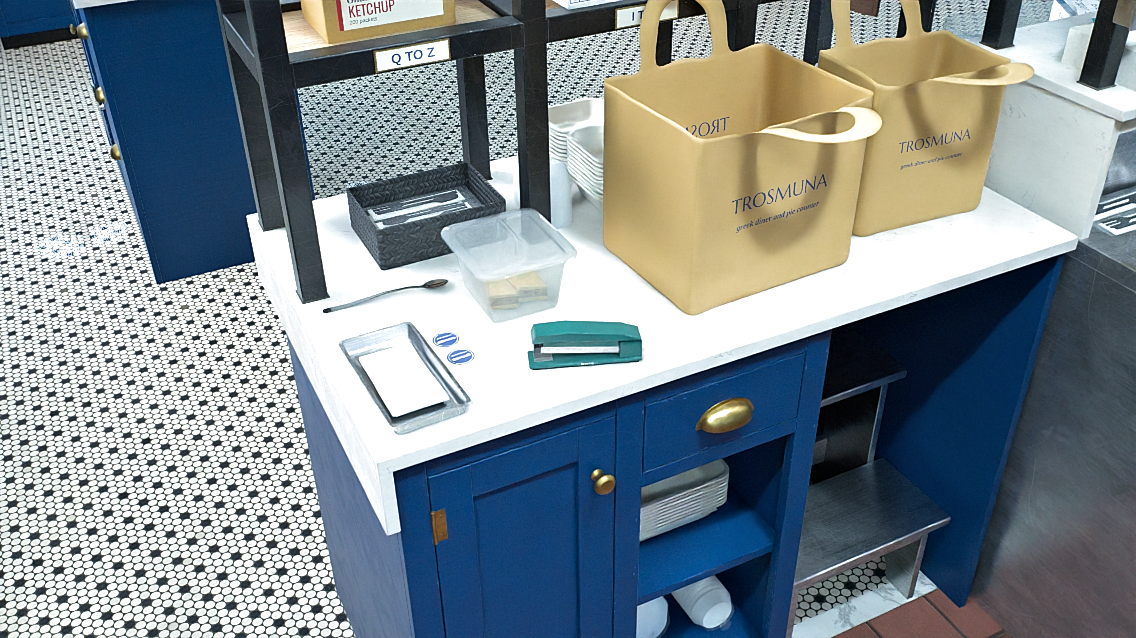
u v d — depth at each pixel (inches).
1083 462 76.03
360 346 60.33
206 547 97.53
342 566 84.29
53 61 204.69
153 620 90.54
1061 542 80.00
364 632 82.50
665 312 63.35
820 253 65.97
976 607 90.50
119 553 97.06
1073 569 79.61
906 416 90.05
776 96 69.31
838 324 63.40
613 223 67.69
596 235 71.24
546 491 60.47
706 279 61.95
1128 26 64.78
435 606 60.59
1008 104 73.95
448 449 54.28
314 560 96.00
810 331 62.55
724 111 69.75
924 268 67.11
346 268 68.12
